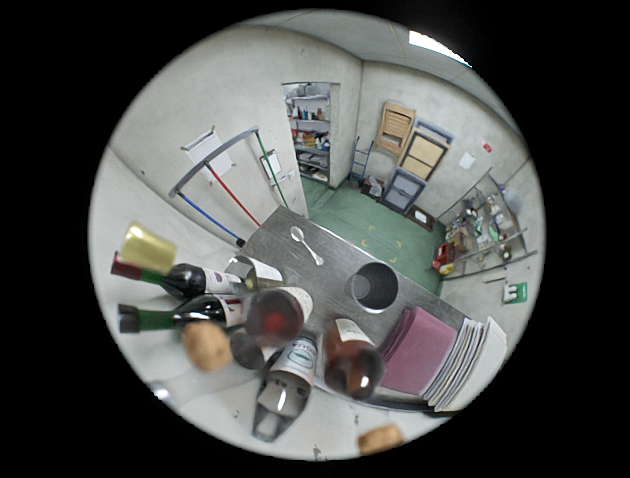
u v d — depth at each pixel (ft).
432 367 0.375
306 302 0.617
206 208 2.020
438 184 4.874
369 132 5.331
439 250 5.238
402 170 5.349
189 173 1.332
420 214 6.972
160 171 0.826
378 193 7.072
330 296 0.904
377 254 6.247
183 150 1.014
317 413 0.231
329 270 1.001
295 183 4.378
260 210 3.612
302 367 0.369
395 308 0.799
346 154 6.651
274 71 1.069
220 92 0.809
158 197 0.935
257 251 1.118
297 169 4.000
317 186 8.818
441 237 6.258
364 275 0.943
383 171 7.006
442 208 5.678
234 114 1.337
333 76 2.003
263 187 3.214
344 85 2.598
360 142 6.246
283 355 0.457
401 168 5.306
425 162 4.215
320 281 0.965
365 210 7.581
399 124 3.666
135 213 0.366
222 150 1.650
